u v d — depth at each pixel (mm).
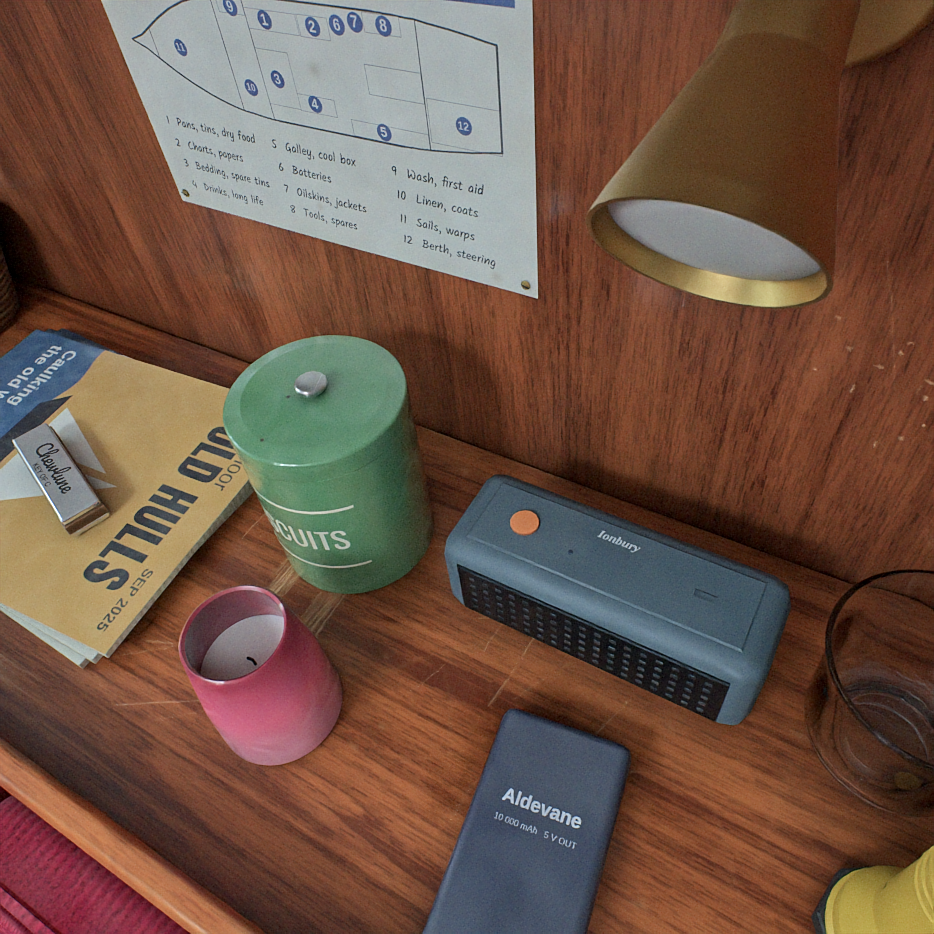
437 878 368
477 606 442
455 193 397
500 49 329
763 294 222
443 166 388
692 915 349
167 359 642
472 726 415
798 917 344
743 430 412
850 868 345
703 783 385
